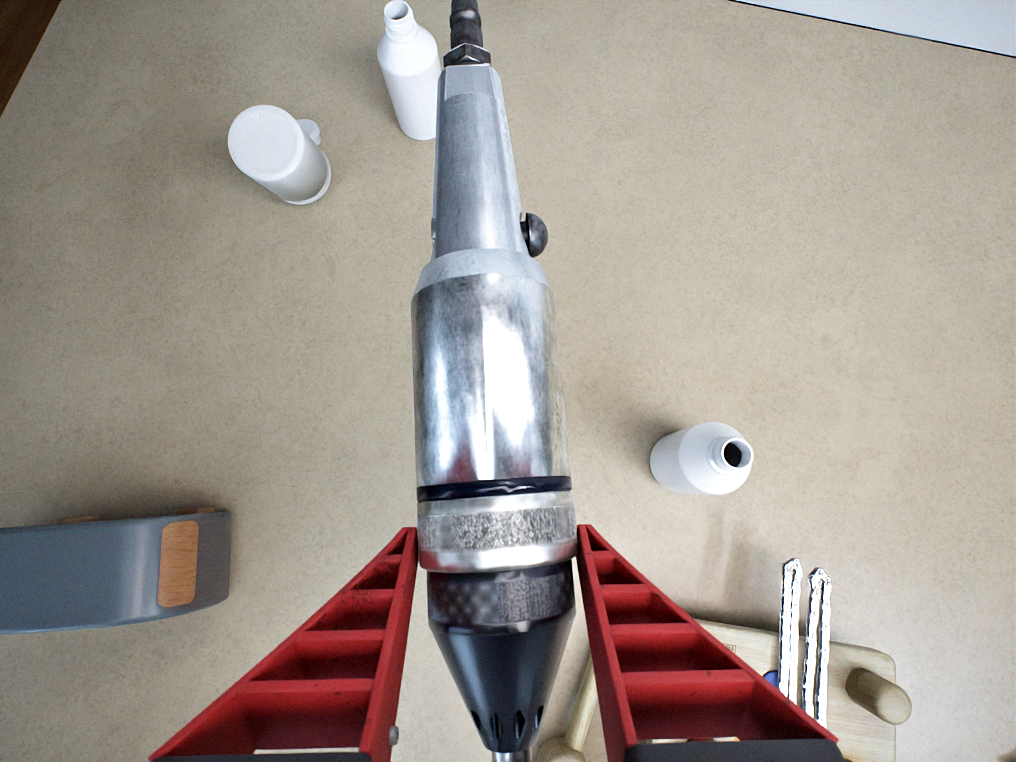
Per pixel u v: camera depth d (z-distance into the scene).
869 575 0.465
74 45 0.589
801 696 0.400
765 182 0.545
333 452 0.492
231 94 0.574
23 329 0.520
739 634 0.410
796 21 0.586
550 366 0.159
